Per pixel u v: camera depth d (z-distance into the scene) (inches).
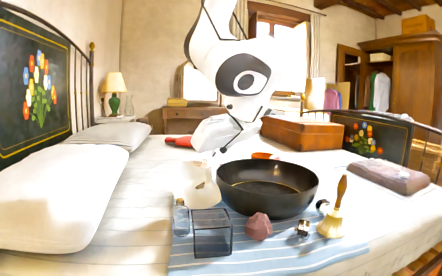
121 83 77.35
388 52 120.79
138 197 26.81
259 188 29.62
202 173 26.84
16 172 18.00
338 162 44.50
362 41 137.13
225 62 12.87
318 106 120.24
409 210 21.90
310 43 129.22
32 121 32.17
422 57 86.69
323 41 130.73
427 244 21.27
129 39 107.91
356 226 20.10
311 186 26.27
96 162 24.21
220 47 13.38
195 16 112.11
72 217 14.15
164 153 48.62
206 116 108.37
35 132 33.29
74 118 56.04
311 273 15.16
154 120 121.14
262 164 32.63
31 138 31.93
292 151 53.83
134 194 27.68
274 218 21.41
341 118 60.17
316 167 40.83
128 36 107.38
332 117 64.30
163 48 113.02
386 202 24.78
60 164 21.14
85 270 13.70
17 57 25.68
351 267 16.19
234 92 14.11
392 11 109.40
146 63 113.05
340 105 120.22
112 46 92.88
